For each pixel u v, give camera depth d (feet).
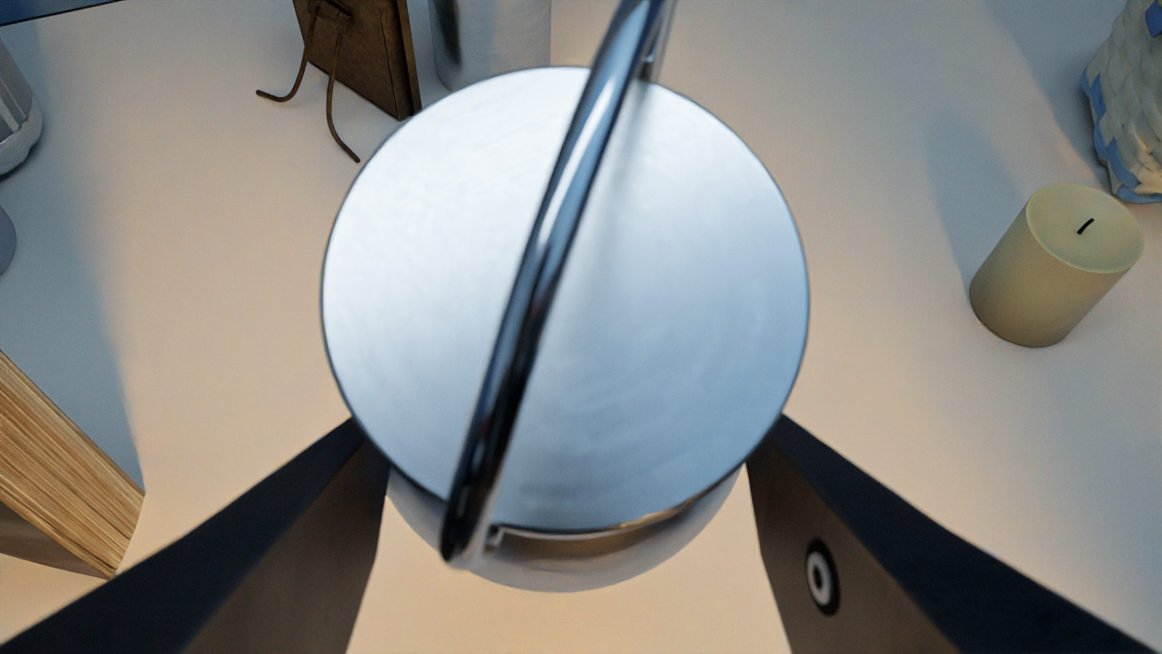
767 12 1.992
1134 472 1.414
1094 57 1.797
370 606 1.245
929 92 1.874
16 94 1.561
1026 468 1.409
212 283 1.526
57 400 1.393
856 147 1.776
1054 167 1.772
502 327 0.224
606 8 1.973
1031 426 1.451
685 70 1.875
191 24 1.880
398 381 0.320
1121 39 1.680
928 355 1.516
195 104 1.754
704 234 0.339
